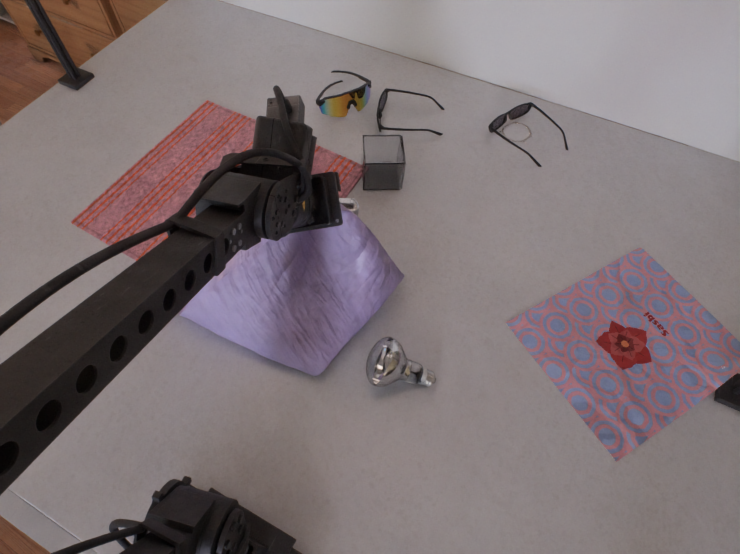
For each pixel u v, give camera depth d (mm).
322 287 759
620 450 715
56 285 280
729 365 774
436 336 815
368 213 955
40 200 974
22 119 1103
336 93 1148
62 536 658
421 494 685
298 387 768
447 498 682
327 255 750
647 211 958
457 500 681
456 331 820
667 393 761
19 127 1089
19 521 668
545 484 692
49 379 235
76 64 2396
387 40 1212
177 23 1305
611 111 1081
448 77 1180
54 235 927
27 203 970
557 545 651
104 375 273
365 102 1115
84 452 715
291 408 750
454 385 770
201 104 1128
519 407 751
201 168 1014
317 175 623
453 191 985
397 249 909
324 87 1160
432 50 1175
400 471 702
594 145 1056
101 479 695
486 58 1125
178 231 377
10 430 214
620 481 694
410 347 804
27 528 663
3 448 233
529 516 670
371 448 719
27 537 1372
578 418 742
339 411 748
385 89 1112
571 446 720
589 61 1020
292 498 682
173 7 1348
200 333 818
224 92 1151
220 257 387
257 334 750
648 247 912
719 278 876
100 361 267
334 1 1196
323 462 708
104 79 1179
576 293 857
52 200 974
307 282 750
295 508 676
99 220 941
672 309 840
